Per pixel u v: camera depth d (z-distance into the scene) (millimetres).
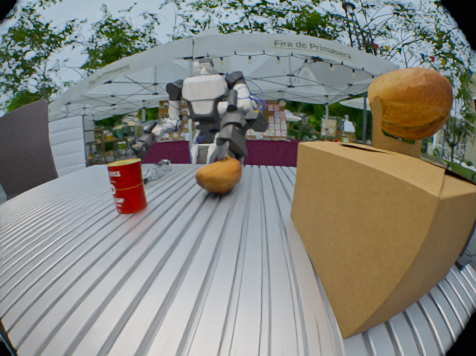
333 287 125
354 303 86
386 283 60
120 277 157
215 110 957
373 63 1232
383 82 115
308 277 165
